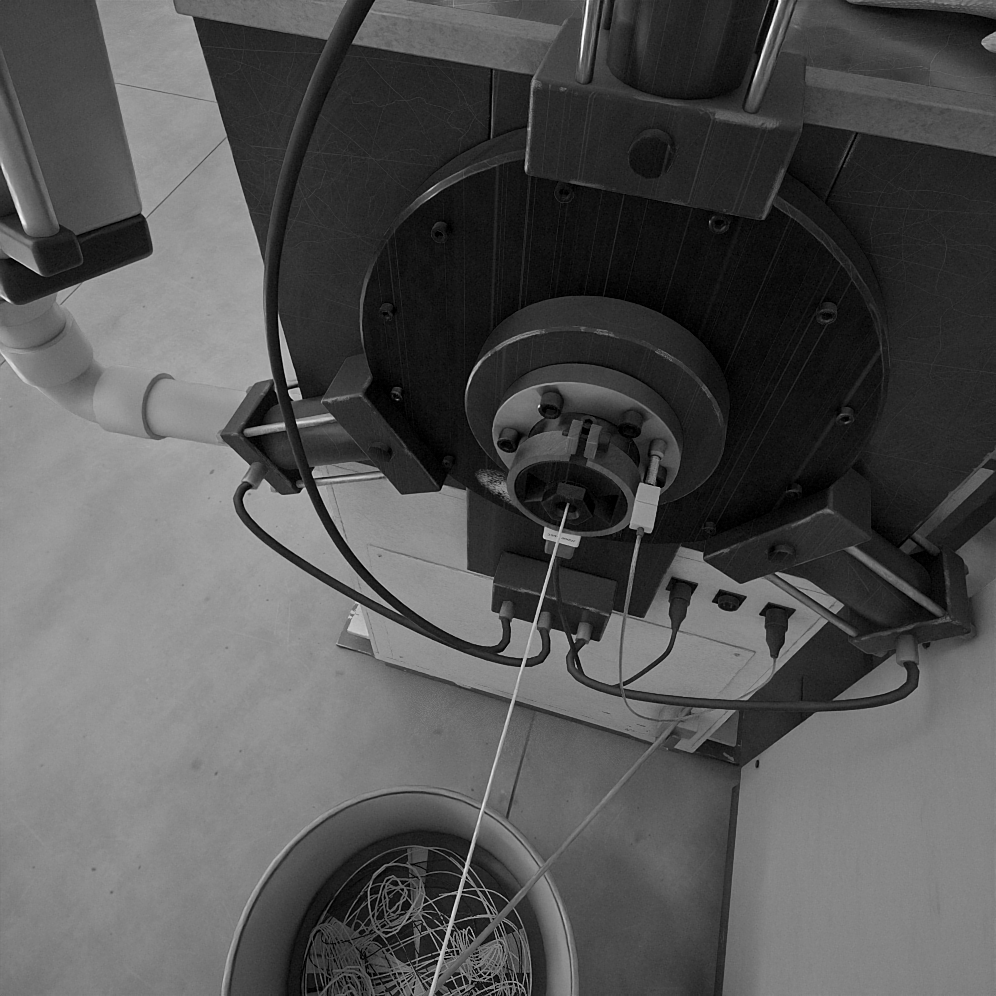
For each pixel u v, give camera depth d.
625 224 0.463
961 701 0.687
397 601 0.790
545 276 0.514
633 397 0.507
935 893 0.650
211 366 2.007
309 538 1.692
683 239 0.460
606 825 1.350
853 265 0.445
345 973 1.121
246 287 2.207
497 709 1.471
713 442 0.549
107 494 1.745
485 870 1.233
